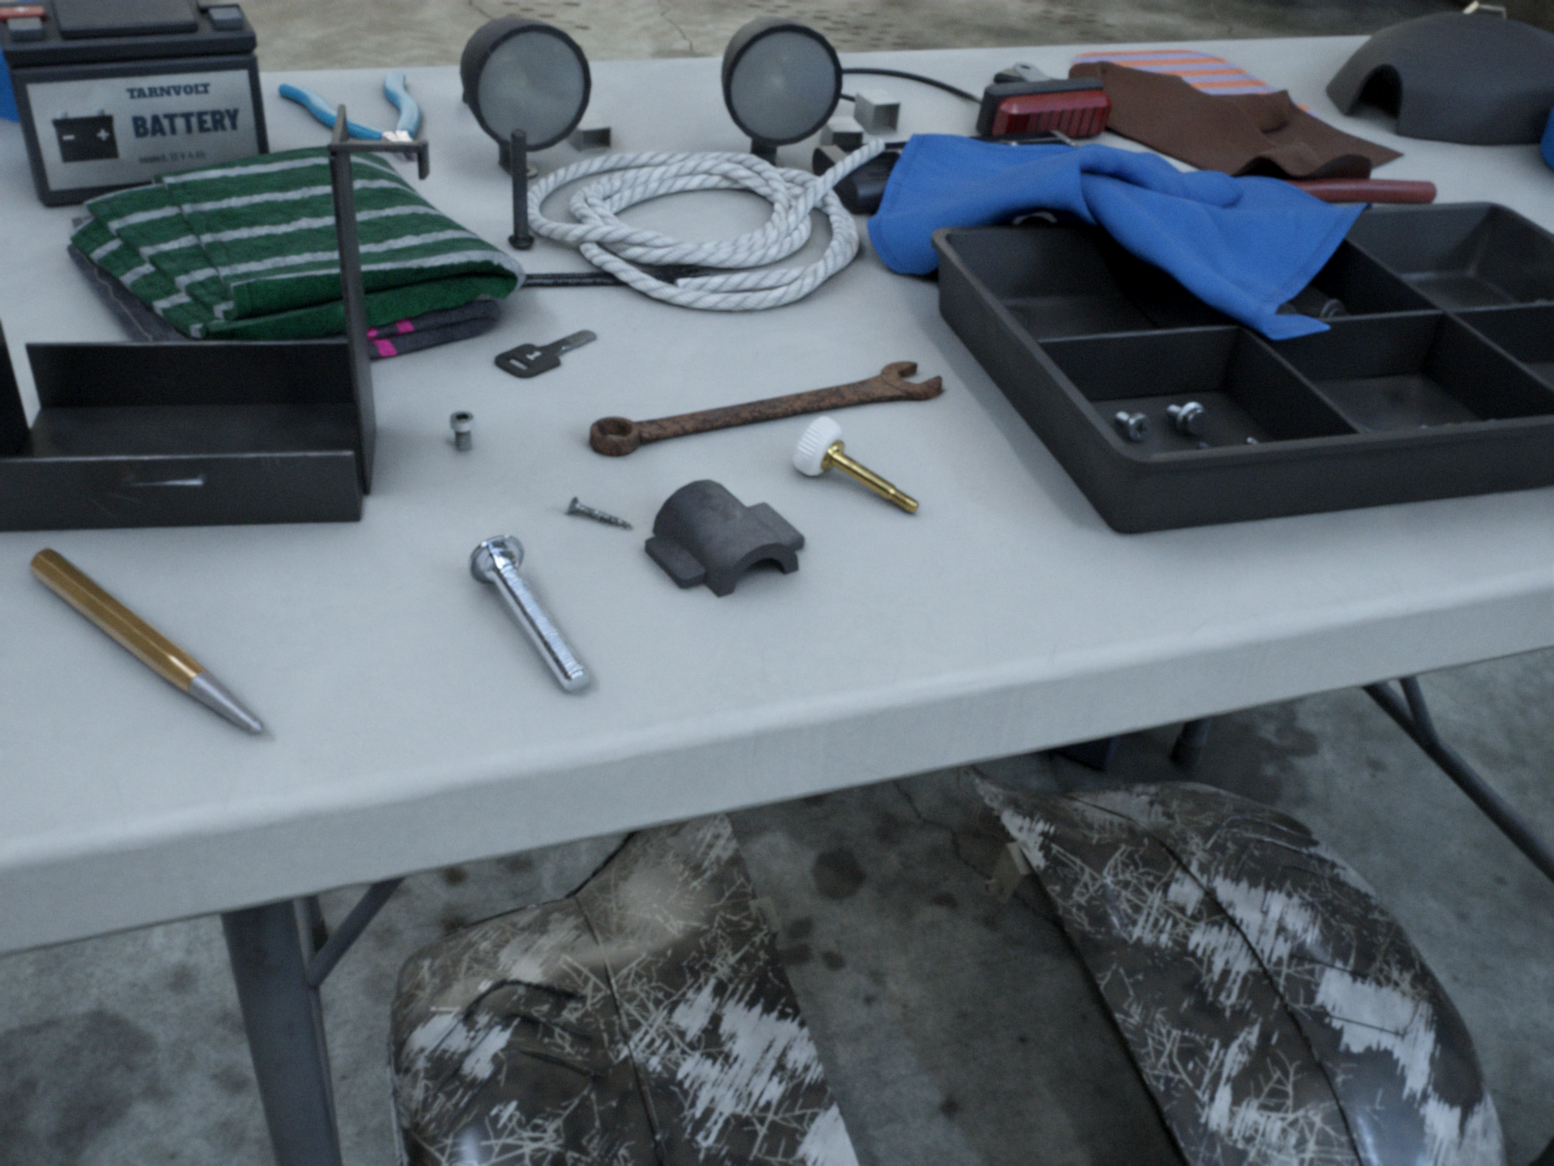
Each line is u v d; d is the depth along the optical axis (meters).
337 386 0.594
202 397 0.588
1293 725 1.625
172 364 0.577
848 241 0.752
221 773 0.433
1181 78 0.971
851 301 0.714
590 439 0.589
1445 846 1.493
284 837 0.433
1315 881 1.213
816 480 0.585
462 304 0.645
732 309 0.694
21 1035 1.195
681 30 3.447
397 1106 1.033
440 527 0.540
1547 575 0.574
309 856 0.440
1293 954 1.146
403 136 0.818
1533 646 0.595
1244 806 1.311
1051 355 0.625
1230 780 1.546
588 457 0.585
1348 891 1.212
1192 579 0.550
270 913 0.517
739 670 0.488
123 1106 1.152
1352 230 0.755
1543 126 0.979
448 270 0.636
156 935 1.284
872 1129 1.186
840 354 0.670
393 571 0.517
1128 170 0.719
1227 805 1.310
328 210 0.680
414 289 0.634
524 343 0.651
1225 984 1.136
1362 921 1.186
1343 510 0.597
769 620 0.511
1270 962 1.142
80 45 0.691
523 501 0.557
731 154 0.816
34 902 0.416
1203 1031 1.112
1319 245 0.726
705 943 1.130
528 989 1.076
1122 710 0.530
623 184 0.791
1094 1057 1.258
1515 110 0.970
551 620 0.487
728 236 0.764
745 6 3.644
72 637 0.476
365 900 0.912
